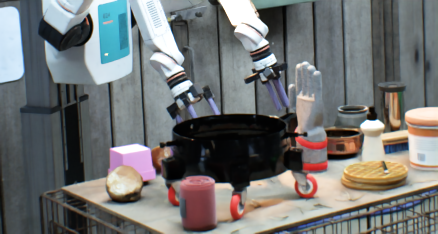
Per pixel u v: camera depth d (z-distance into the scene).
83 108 4.376
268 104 5.678
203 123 3.525
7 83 4.834
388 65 6.093
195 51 5.416
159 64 3.779
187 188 3.114
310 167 3.604
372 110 3.612
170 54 3.777
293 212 3.251
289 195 3.401
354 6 5.936
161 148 3.663
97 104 5.078
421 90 6.240
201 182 3.138
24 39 4.207
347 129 3.848
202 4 5.417
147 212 3.306
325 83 5.865
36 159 4.236
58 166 4.237
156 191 3.495
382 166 3.518
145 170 3.551
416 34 6.189
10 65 4.827
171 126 5.299
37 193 4.254
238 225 3.165
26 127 4.235
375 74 6.042
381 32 6.042
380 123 3.615
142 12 3.760
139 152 3.541
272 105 5.692
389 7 6.060
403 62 6.152
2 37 4.797
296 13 5.727
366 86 6.022
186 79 3.780
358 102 6.001
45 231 4.262
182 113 5.321
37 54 4.194
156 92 5.241
